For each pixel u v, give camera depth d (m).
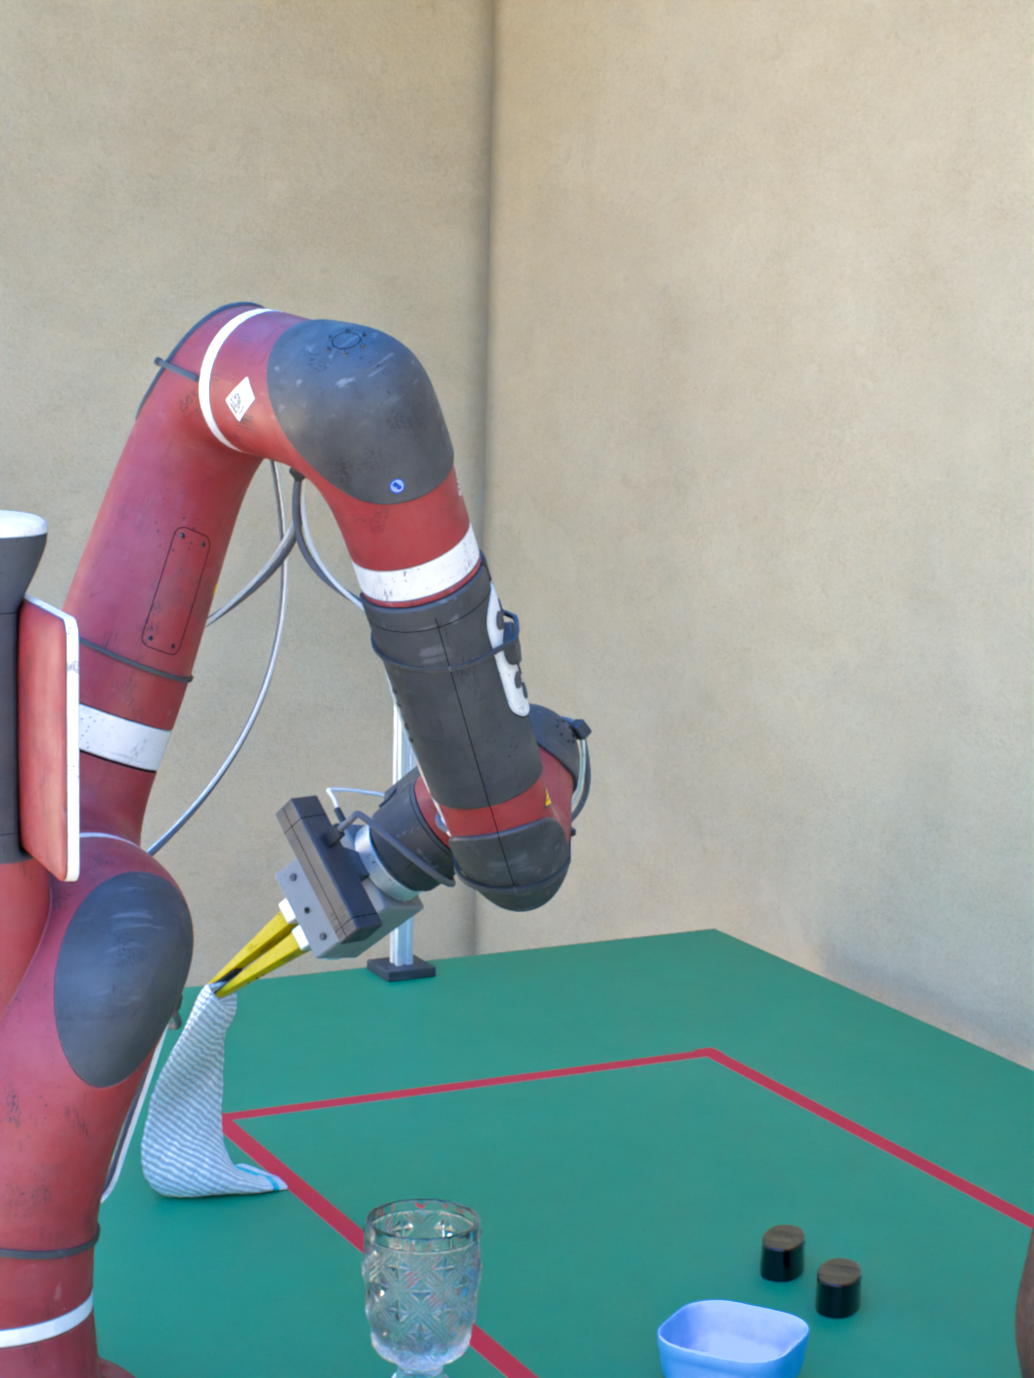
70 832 1.582
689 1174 2.342
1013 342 2.844
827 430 3.175
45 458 3.703
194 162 3.736
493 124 3.930
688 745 3.511
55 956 1.677
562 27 3.721
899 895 3.091
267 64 3.763
